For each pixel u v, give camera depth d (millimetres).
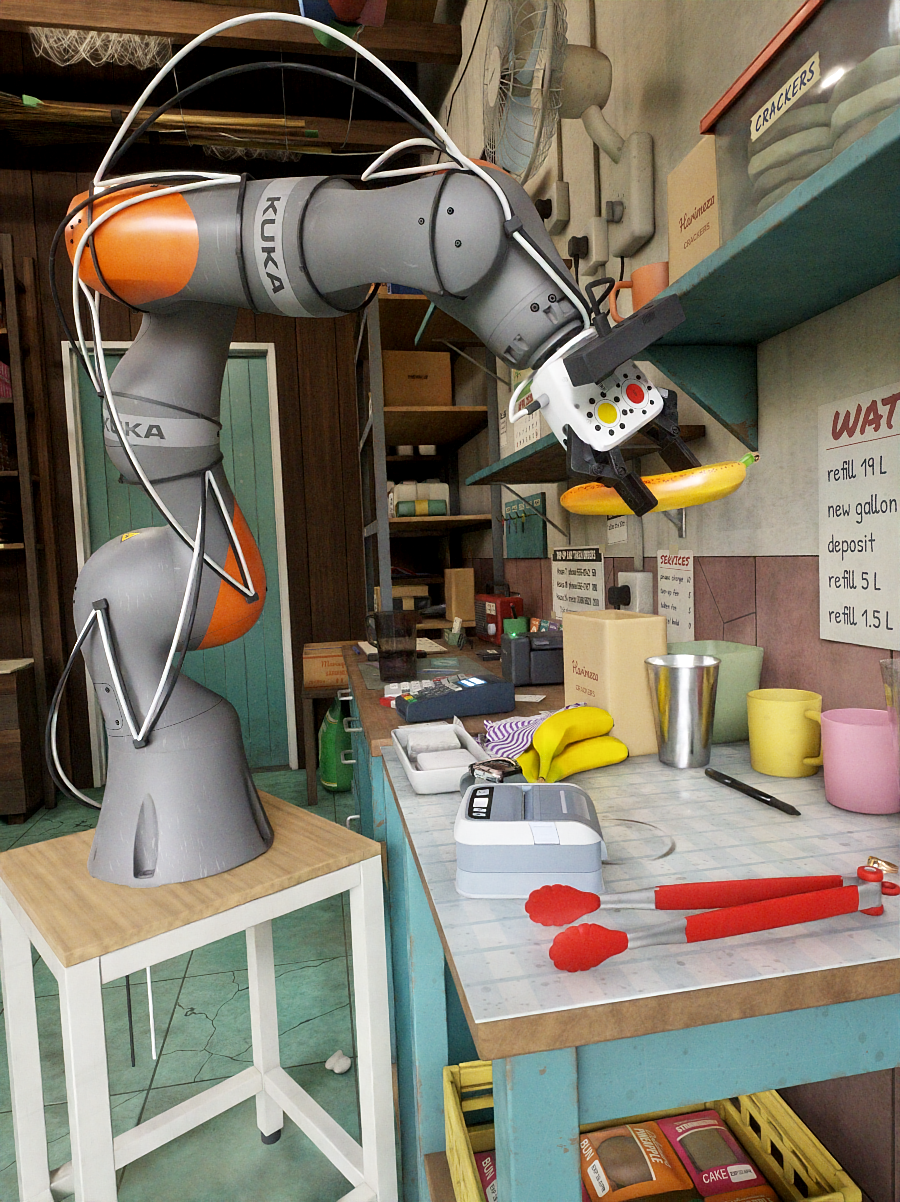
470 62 2504
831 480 867
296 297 778
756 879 523
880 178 548
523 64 1235
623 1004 436
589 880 557
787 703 810
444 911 547
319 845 1034
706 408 1000
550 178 1780
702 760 870
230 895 890
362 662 1865
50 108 2605
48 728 932
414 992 990
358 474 3646
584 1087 467
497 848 562
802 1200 763
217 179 759
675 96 1182
